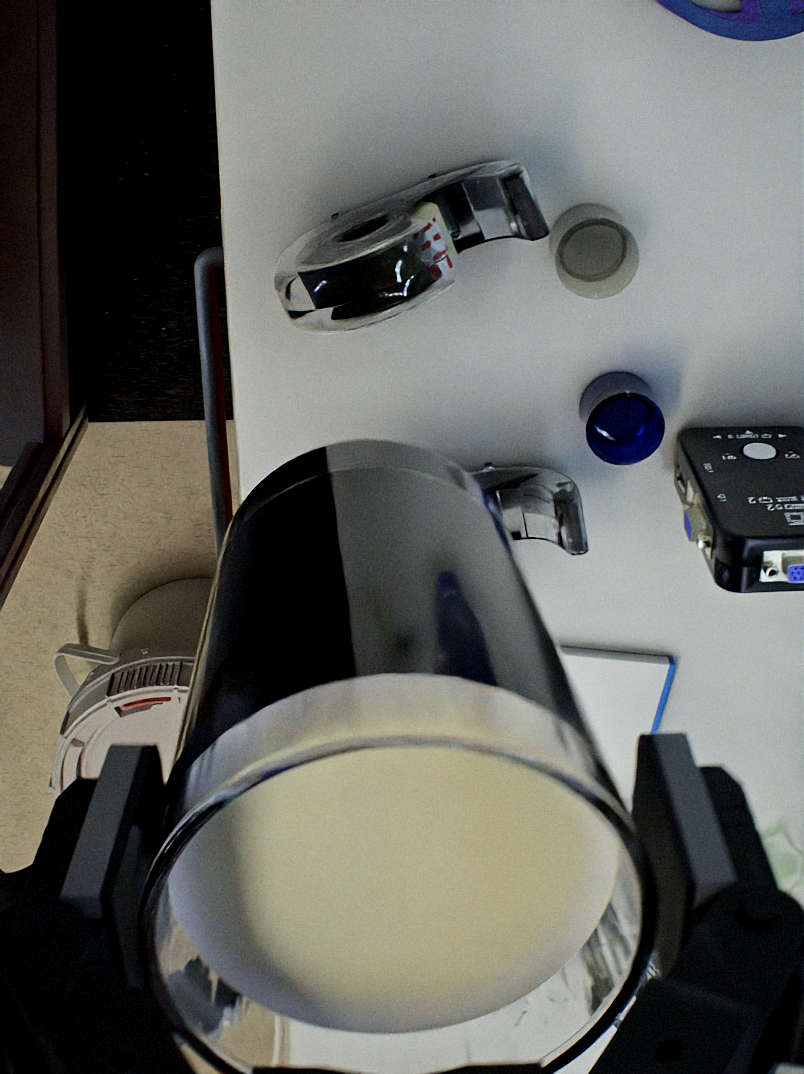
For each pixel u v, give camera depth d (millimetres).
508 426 541
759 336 522
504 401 535
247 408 535
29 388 1336
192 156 1372
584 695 596
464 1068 132
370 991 198
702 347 524
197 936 189
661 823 173
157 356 1481
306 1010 197
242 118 479
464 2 459
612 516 561
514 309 516
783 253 505
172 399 1506
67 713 1438
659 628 589
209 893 187
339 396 533
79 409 1447
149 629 1519
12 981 142
